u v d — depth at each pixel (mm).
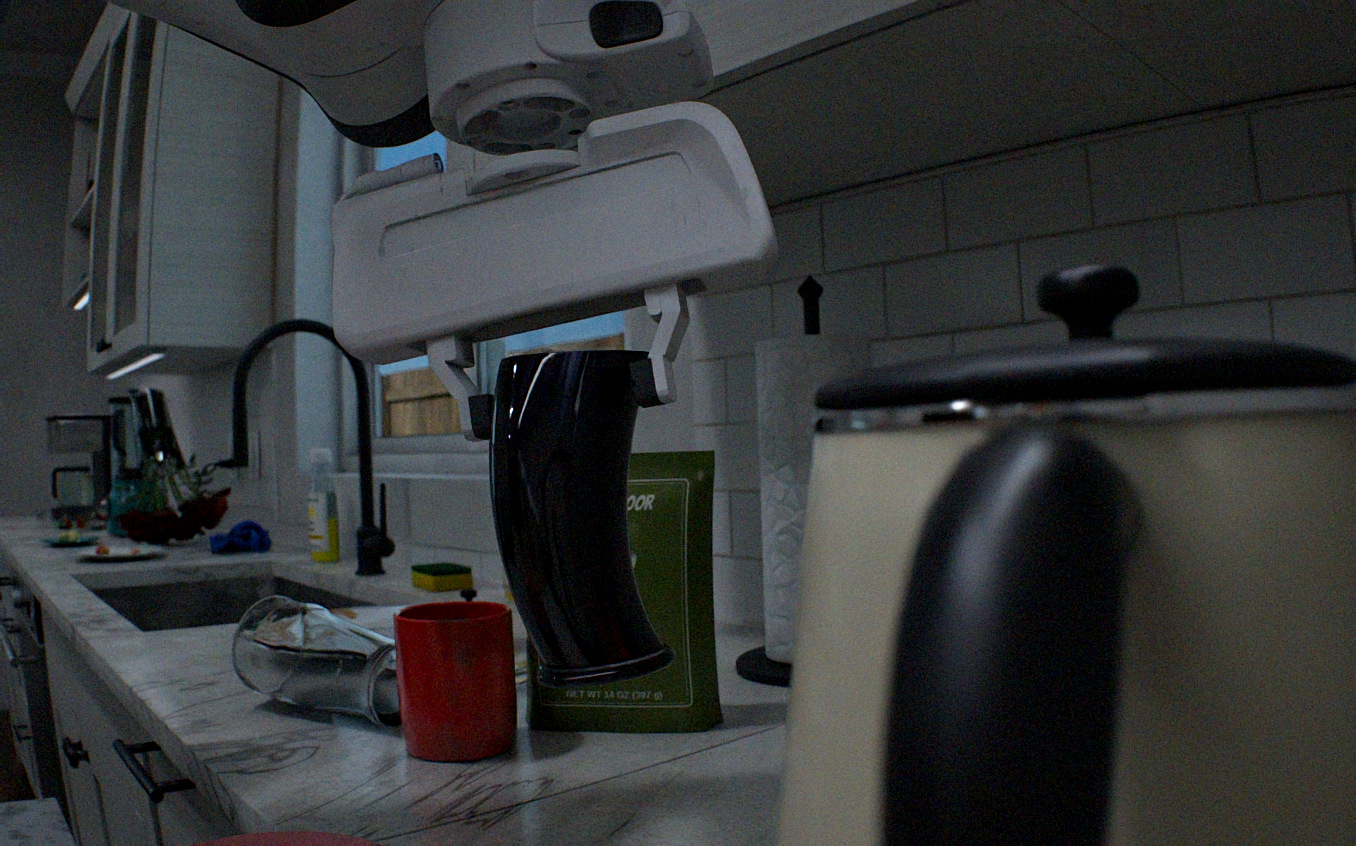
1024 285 848
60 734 1573
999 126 785
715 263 402
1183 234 736
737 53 656
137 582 1667
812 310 878
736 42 657
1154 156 752
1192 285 732
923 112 751
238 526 2065
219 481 2587
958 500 102
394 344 429
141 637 1029
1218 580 138
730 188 402
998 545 94
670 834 499
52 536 2346
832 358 833
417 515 1699
